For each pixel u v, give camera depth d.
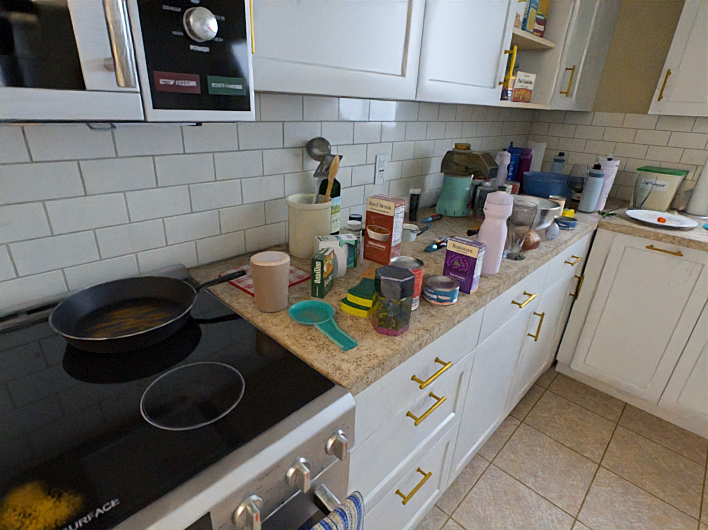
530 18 1.551
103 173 0.845
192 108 0.552
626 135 2.116
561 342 2.060
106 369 0.663
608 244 1.789
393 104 1.450
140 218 0.930
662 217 1.733
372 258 1.167
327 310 0.874
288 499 0.594
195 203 1.017
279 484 0.552
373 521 0.981
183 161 0.961
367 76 0.888
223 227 1.098
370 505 0.915
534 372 1.876
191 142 0.960
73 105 0.455
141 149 0.884
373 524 0.988
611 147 2.177
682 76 1.681
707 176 1.829
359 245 1.207
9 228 0.760
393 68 0.952
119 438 0.533
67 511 0.438
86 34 0.444
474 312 0.988
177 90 0.528
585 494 1.496
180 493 0.467
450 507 1.421
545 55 1.728
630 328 1.806
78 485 0.467
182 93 0.536
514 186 1.899
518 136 2.349
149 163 0.906
